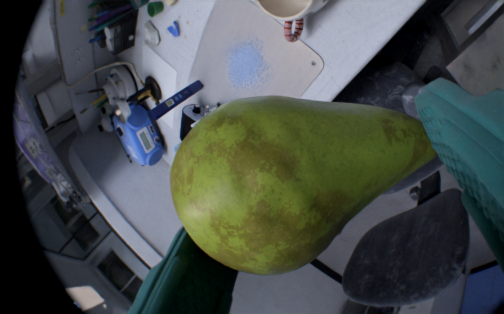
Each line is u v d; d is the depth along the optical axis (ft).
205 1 1.402
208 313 0.203
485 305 3.379
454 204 1.605
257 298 6.786
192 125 1.582
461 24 2.412
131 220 2.535
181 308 0.181
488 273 4.154
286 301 7.124
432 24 3.020
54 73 2.483
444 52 1.480
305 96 1.448
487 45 1.060
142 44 1.997
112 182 2.638
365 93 2.298
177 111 2.252
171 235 2.719
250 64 1.499
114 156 2.827
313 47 1.253
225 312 0.215
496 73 1.104
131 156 2.684
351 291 1.983
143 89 2.085
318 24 1.168
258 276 7.281
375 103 2.290
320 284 8.040
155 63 2.029
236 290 6.659
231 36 1.453
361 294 1.874
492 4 1.848
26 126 0.955
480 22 2.020
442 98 0.164
